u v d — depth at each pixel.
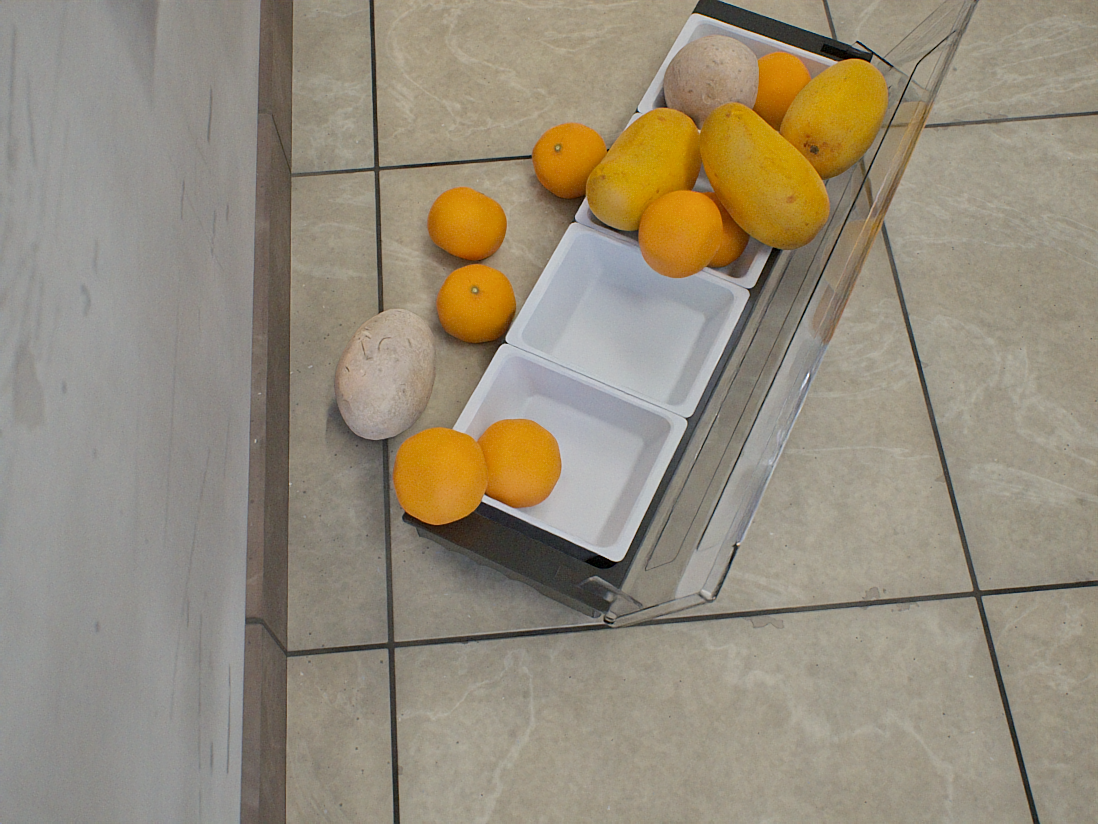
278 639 0.796
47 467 0.453
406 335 0.864
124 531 0.535
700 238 0.807
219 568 0.697
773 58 0.918
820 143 0.832
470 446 0.741
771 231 0.817
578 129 0.951
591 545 0.761
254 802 0.701
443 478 0.726
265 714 0.739
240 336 0.803
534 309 0.841
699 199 0.813
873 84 0.844
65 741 0.449
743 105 0.807
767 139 0.806
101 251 0.536
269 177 0.904
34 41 0.476
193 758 0.613
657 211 0.811
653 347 0.876
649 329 0.883
